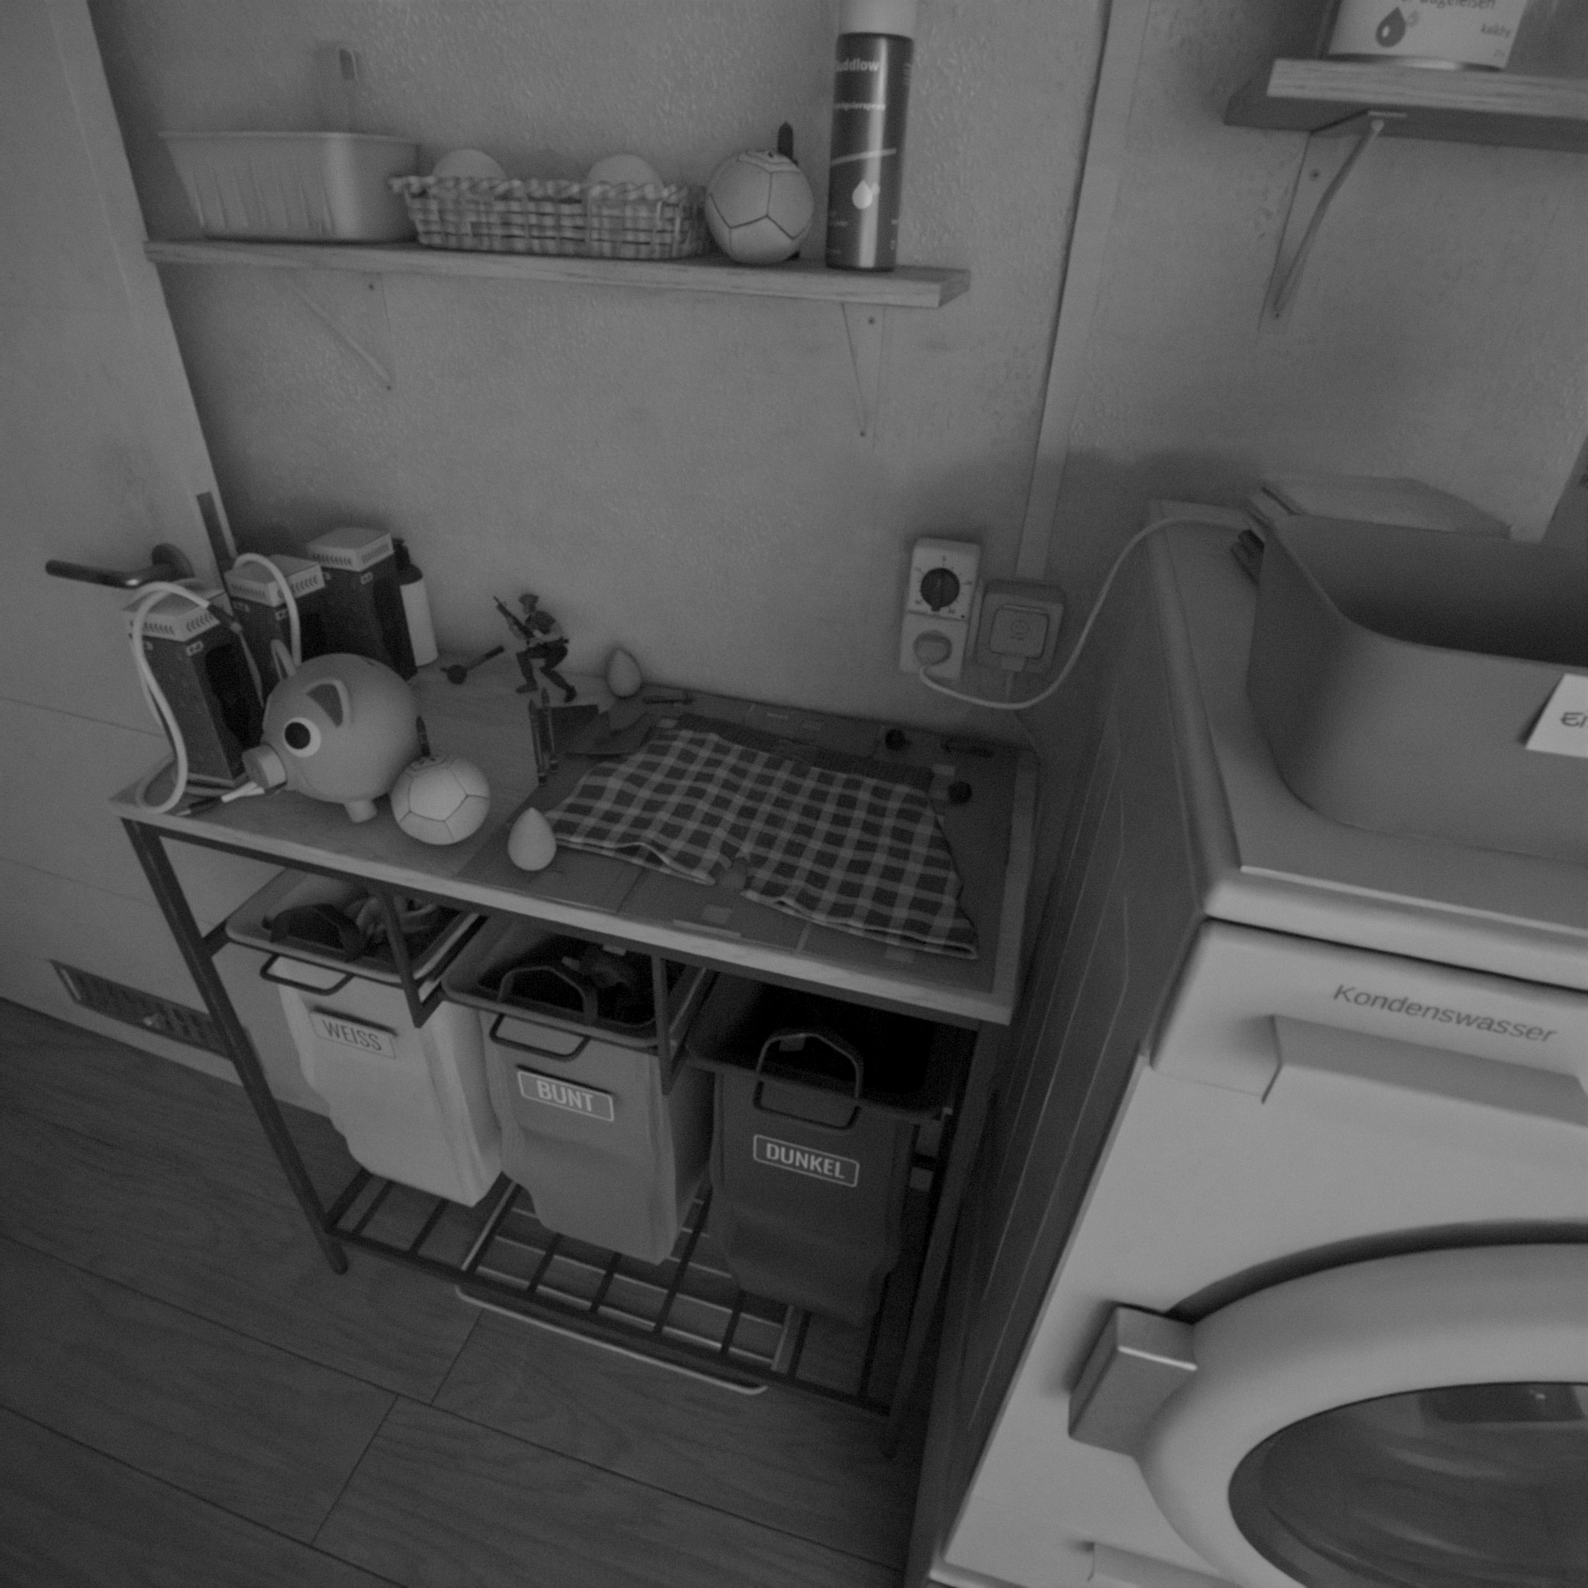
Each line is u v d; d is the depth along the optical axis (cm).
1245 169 72.9
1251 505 65.8
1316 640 37.5
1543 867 37.1
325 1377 126.3
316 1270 139.1
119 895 143.3
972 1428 78.5
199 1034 160.7
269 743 81.2
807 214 69.8
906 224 81.7
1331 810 39.0
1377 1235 45.5
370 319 99.4
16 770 133.8
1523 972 34.2
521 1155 114.9
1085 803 86.4
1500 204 69.5
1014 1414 63.5
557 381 98.1
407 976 92.2
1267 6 67.1
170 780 92.0
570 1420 123.7
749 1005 105.7
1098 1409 54.5
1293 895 35.5
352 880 85.6
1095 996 58.5
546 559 110.3
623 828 86.8
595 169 71.2
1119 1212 48.7
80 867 142.7
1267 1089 36.6
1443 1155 40.7
